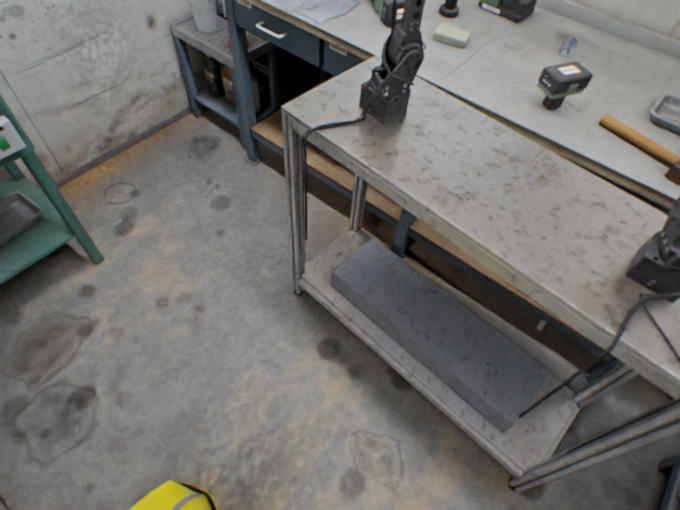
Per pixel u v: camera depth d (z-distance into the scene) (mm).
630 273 873
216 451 1505
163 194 2175
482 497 1472
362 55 1401
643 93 1325
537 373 1473
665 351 789
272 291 1888
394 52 1019
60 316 1762
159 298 1836
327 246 1872
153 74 2229
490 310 1898
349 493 1455
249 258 1981
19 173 1873
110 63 2026
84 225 2034
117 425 1535
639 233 953
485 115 1168
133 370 1651
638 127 1224
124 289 1851
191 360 1688
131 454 1484
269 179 2280
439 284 1961
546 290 858
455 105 1186
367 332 1635
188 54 2326
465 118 1155
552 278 869
